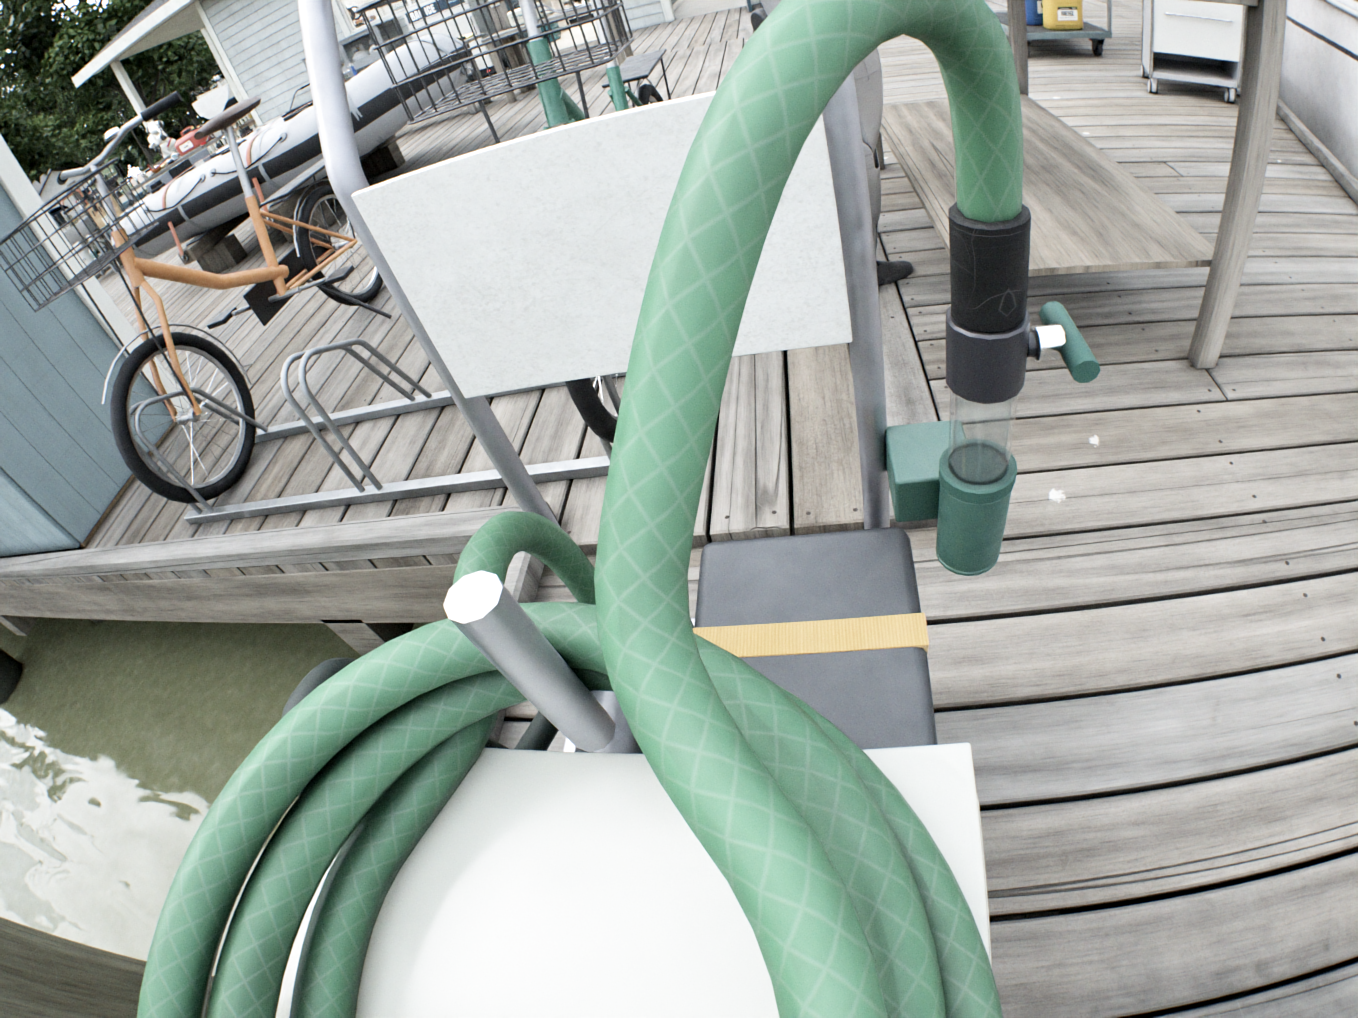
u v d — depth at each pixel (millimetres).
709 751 192
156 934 210
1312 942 466
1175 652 781
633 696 204
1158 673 770
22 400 1548
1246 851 575
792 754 241
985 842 700
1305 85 2188
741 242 179
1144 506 955
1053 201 1240
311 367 2130
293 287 1937
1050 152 1428
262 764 256
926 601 956
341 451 1682
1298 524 835
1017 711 802
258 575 1463
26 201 1477
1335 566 765
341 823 271
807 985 151
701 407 197
